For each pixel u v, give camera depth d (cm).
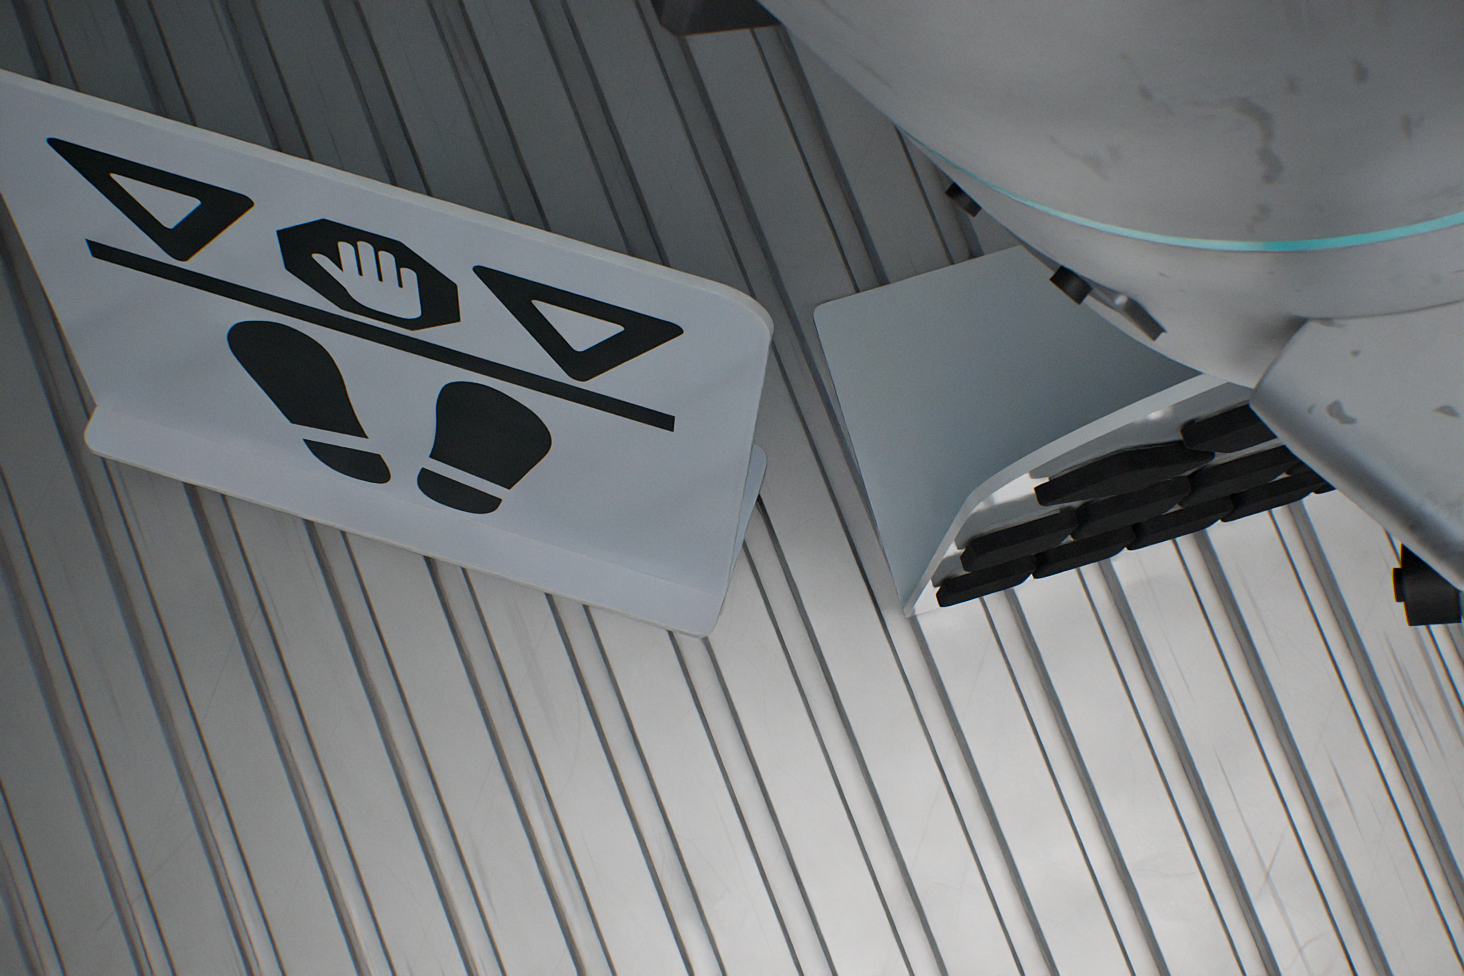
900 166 71.9
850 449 70.7
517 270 53.4
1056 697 69.6
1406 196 15.9
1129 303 20.8
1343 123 14.1
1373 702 70.3
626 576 68.5
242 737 69.7
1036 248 21.0
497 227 51.8
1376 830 68.9
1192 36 12.4
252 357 62.6
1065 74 13.3
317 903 68.9
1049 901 68.7
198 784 70.7
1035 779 69.2
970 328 70.6
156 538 70.6
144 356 64.8
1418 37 12.8
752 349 53.5
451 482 66.5
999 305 70.7
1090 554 60.7
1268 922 68.5
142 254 58.7
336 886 69.8
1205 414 43.7
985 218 71.6
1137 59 12.9
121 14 73.0
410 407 62.5
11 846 70.5
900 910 69.9
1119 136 14.5
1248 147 14.5
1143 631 69.8
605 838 69.1
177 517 70.6
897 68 14.5
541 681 69.8
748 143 72.1
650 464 61.2
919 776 69.2
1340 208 16.0
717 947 68.6
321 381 62.7
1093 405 70.3
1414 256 17.5
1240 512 61.8
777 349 72.4
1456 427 19.0
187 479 68.8
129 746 69.7
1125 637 71.0
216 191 54.3
